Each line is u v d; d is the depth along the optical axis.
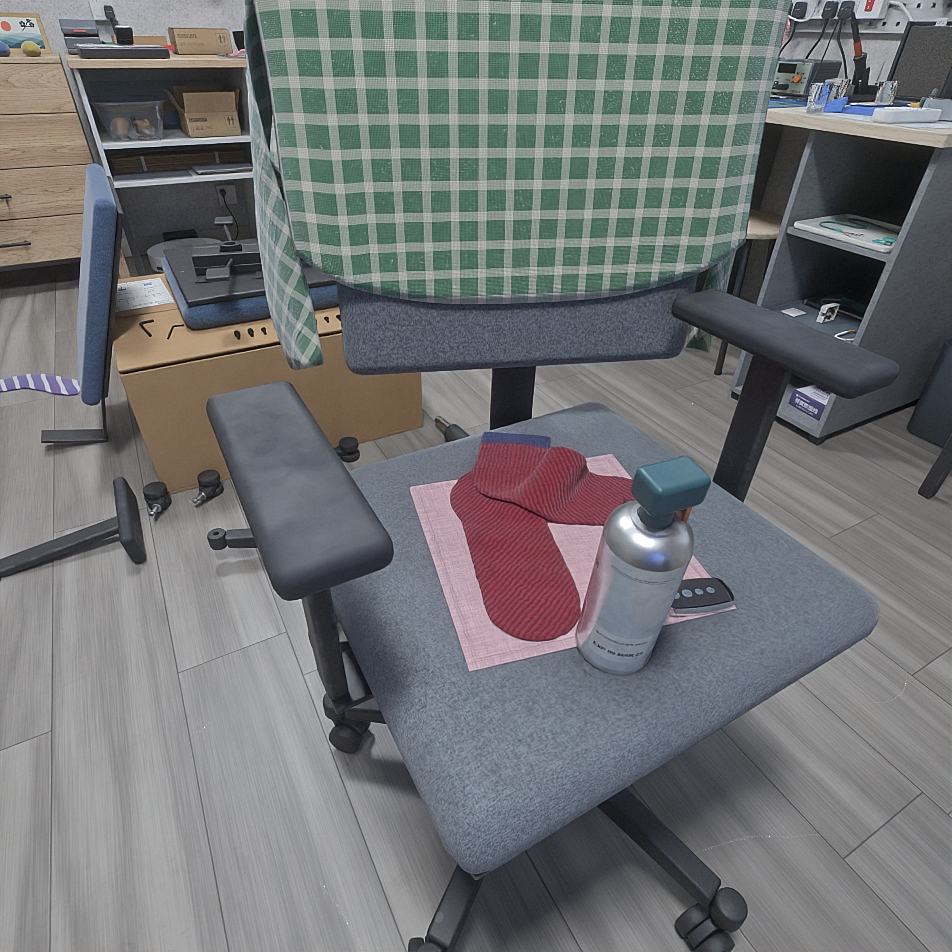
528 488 0.665
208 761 0.917
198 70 2.619
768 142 2.034
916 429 1.696
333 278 0.655
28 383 1.838
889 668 1.075
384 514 0.664
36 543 1.291
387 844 0.829
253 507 0.383
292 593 0.343
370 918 0.760
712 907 0.703
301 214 0.629
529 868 0.808
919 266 1.409
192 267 1.527
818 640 0.544
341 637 1.107
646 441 0.792
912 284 1.437
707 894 0.699
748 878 0.803
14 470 1.498
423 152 0.611
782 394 0.656
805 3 1.815
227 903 0.770
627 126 0.628
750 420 0.688
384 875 0.798
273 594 1.188
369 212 0.631
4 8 2.262
